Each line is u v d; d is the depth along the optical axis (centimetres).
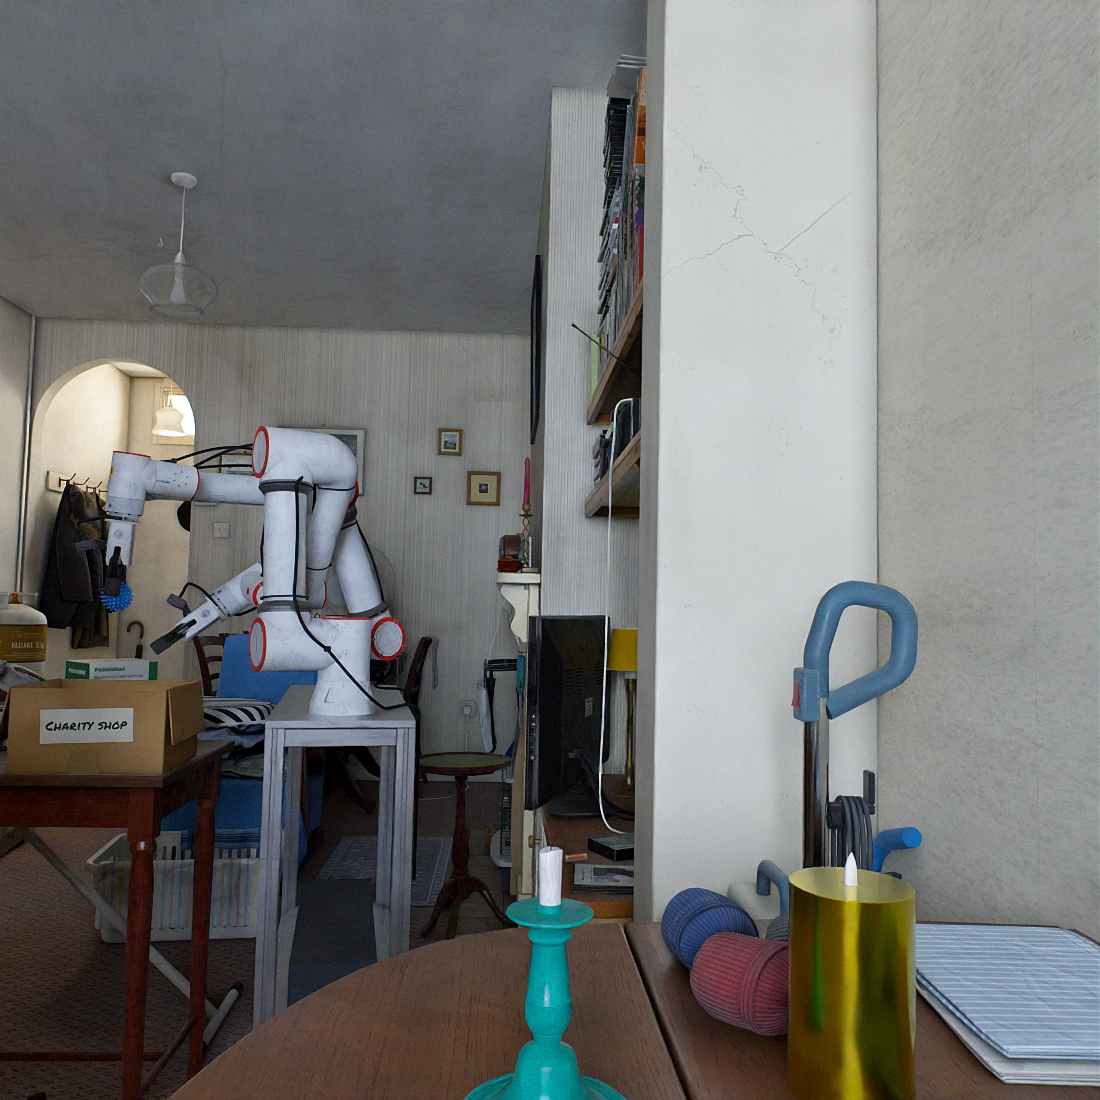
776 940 70.0
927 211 130.2
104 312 537.4
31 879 336.0
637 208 207.2
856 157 147.8
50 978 249.2
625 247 226.6
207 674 447.7
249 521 547.5
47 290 501.1
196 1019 196.1
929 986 69.5
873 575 143.6
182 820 334.3
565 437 287.4
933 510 126.0
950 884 118.7
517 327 548.4
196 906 198.3
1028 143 105.0
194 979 197.5
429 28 266.1
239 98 305.4
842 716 141.9
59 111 316.2
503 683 548.4
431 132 324.6
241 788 337.8
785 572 143.0
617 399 267.0
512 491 556.0
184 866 274.1
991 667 110.1
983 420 113.4
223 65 286.8
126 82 297.5
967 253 118.4
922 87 132.8
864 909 53.5
